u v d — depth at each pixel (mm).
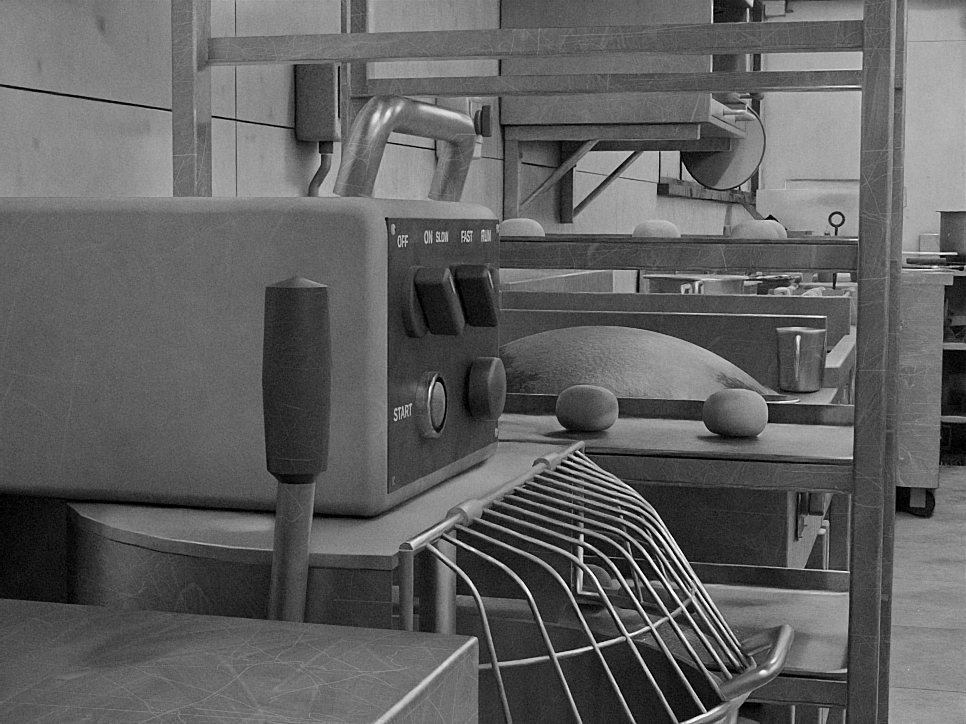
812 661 1479
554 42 1370
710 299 3133
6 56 1545
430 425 953
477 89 1833
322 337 770
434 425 962
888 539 1750
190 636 667
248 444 916
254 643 656
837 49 1315
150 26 1826
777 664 930
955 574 4953
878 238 1287
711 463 1362
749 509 1869
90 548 908
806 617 1645
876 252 1288
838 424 1733
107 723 549
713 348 2452
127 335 931
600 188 3797
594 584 894
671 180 5370
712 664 1386
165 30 1861
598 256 1375
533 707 1222
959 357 7931
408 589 813
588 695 1196
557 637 1208
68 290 940
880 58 1275
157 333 926
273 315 766
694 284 3418
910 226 7944
